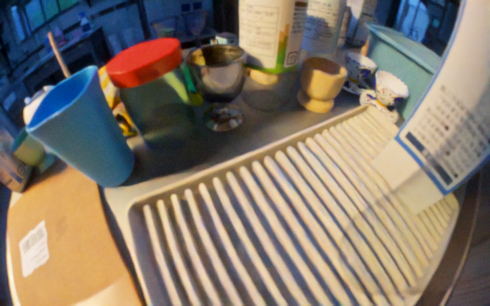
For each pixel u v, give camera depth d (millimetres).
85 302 63
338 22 175
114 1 1176
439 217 103
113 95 146
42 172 134
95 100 92
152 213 120
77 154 91
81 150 92
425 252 87
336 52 372
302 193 136
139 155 168
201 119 203
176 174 156
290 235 119
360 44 423
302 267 94
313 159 150
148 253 104
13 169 92
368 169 145
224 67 129
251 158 147
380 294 72
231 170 146
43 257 71
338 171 142
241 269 94
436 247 83
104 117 104
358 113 200
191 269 102
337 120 180
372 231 114
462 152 60
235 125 191
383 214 113
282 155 152
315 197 127
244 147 177
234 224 114
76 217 111
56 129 69
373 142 165
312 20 179
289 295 91
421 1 3245
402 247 95
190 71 138
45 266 66
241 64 138
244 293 92
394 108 216
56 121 66
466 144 56
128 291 79
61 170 140
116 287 80
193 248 102
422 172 96
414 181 104
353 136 168
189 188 135
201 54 159
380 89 186
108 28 1357
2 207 551
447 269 66
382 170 134
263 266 96
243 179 147
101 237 103
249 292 93
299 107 220
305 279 93
